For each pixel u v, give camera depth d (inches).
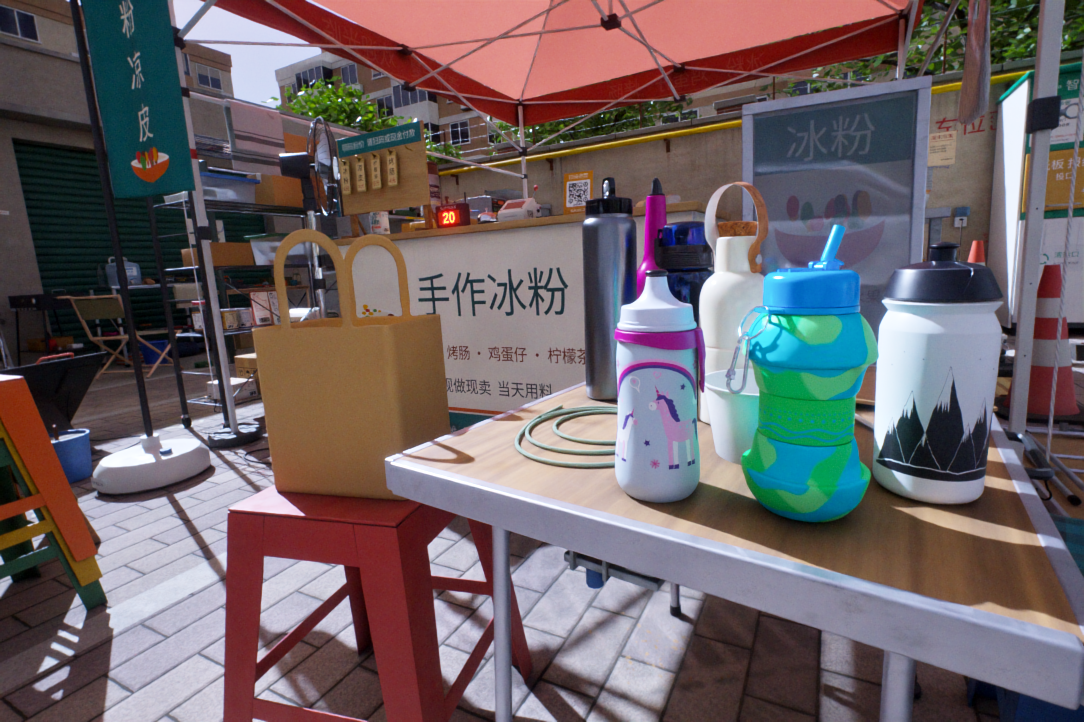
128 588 51.93
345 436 27.84
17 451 45.08
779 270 14.13
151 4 67.38
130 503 72.79
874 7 133.37
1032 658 9.81
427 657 26.23
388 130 78.72
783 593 12.23
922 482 14.97
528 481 17.72
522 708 35.09
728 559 12.86
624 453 15.98
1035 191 41.30
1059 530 27.10
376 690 37.32
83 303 169.57
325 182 96.55
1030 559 12.25
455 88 156.73
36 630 46.19
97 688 38.99
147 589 51.57
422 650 25.90
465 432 23.33
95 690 38.81
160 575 53.97
